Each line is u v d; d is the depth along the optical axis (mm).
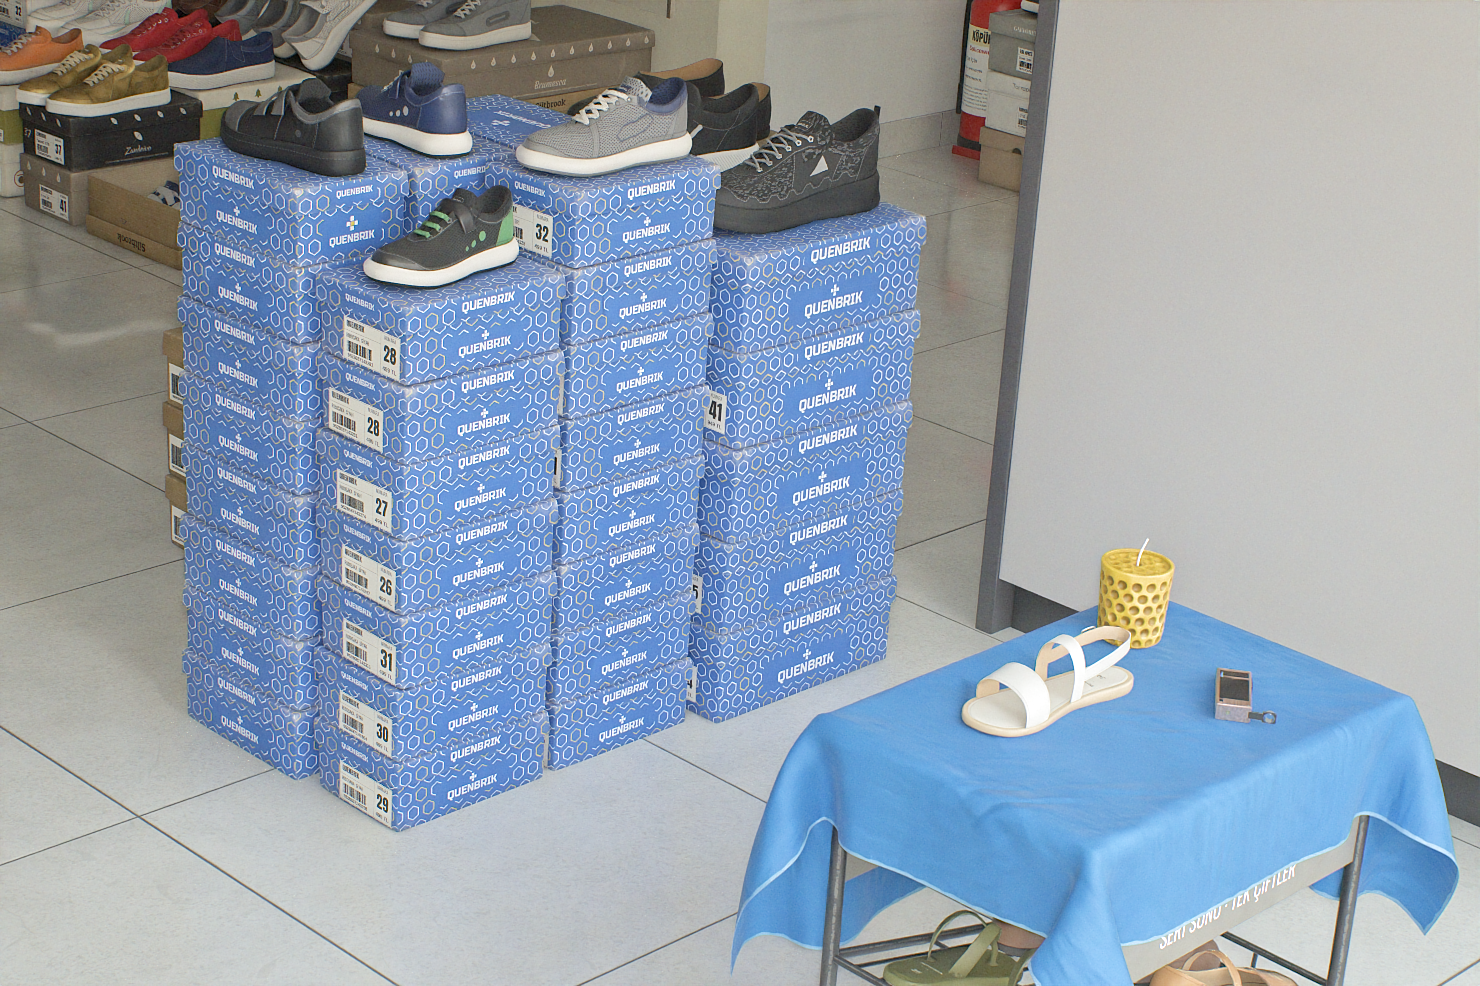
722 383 3390
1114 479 3638
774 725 3544
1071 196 3586
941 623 3878
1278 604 3495
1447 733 3359
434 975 2937
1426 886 2693
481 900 3088
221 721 3411
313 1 5755
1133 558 2669
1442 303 3233
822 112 6121
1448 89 3167
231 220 3157
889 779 2418
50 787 3272
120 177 5378
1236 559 3526
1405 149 3223
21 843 3145
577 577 3304
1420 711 3380
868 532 3643
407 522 3078
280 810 3253
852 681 3682
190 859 3134
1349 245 3305
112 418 4432
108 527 4014
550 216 3156
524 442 3168
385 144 3254
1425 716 3376
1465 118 3160
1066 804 2349
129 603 3773
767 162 3421
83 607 3751
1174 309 3509
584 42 5760
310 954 2961
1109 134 3521
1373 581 3386
